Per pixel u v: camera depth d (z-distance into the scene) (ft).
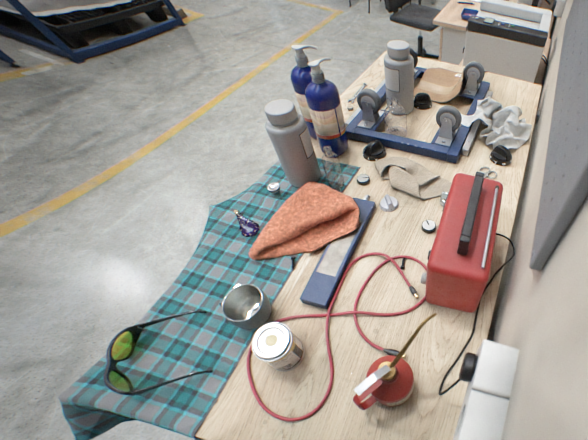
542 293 1.187
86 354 4.428
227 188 6.354
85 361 4.379
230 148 7.009
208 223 2.300
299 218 2.224
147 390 1.606
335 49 9.985
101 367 1.713
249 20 10.542
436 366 1.932
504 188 2.779
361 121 2.948
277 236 2.165
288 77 8.829
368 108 2.832
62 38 8.147
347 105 3.262
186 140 7.028
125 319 4.734
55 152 6.400
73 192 5.922
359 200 2.468
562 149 1.249
